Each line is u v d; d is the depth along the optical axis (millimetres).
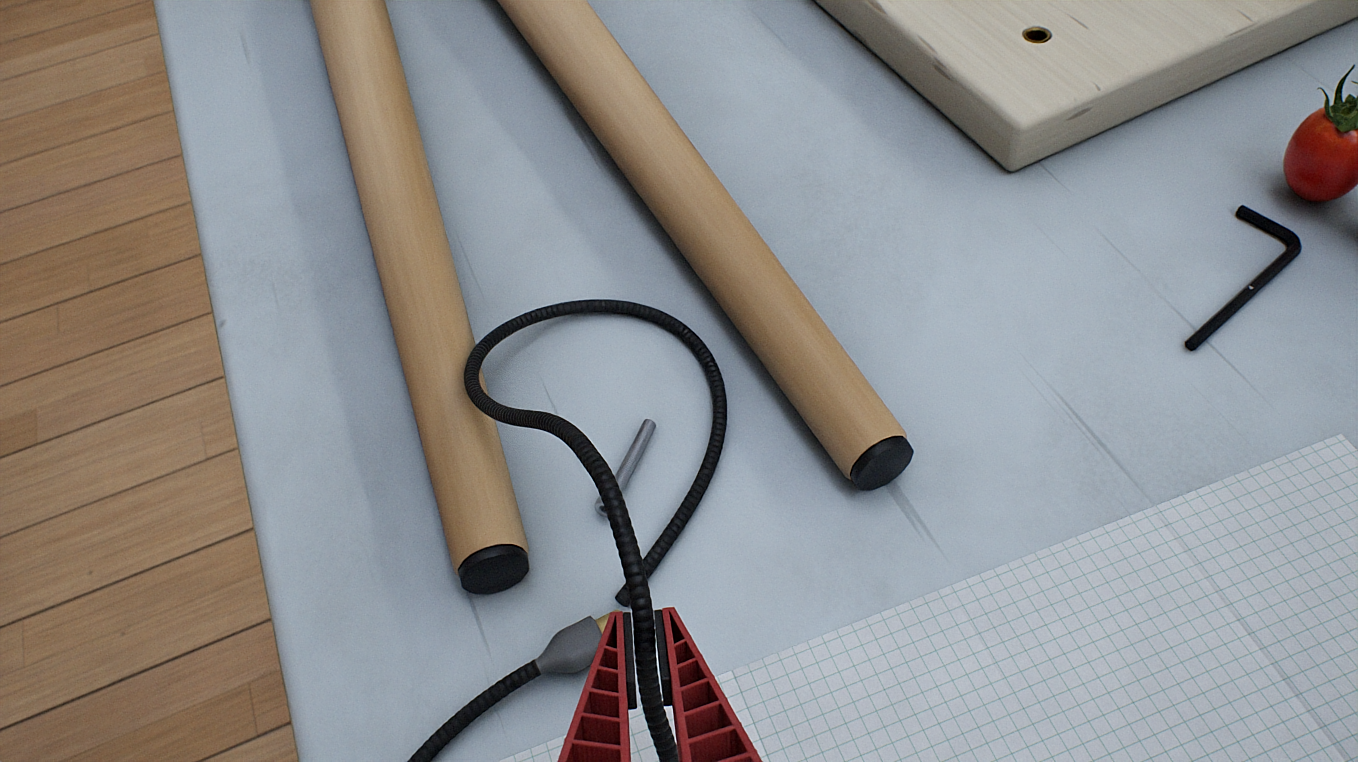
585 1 515
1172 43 456
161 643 1180
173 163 1719
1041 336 397
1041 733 306
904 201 448
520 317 408
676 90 509
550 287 434
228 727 1113
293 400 408
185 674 1155
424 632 342
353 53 494
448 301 401
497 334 398
